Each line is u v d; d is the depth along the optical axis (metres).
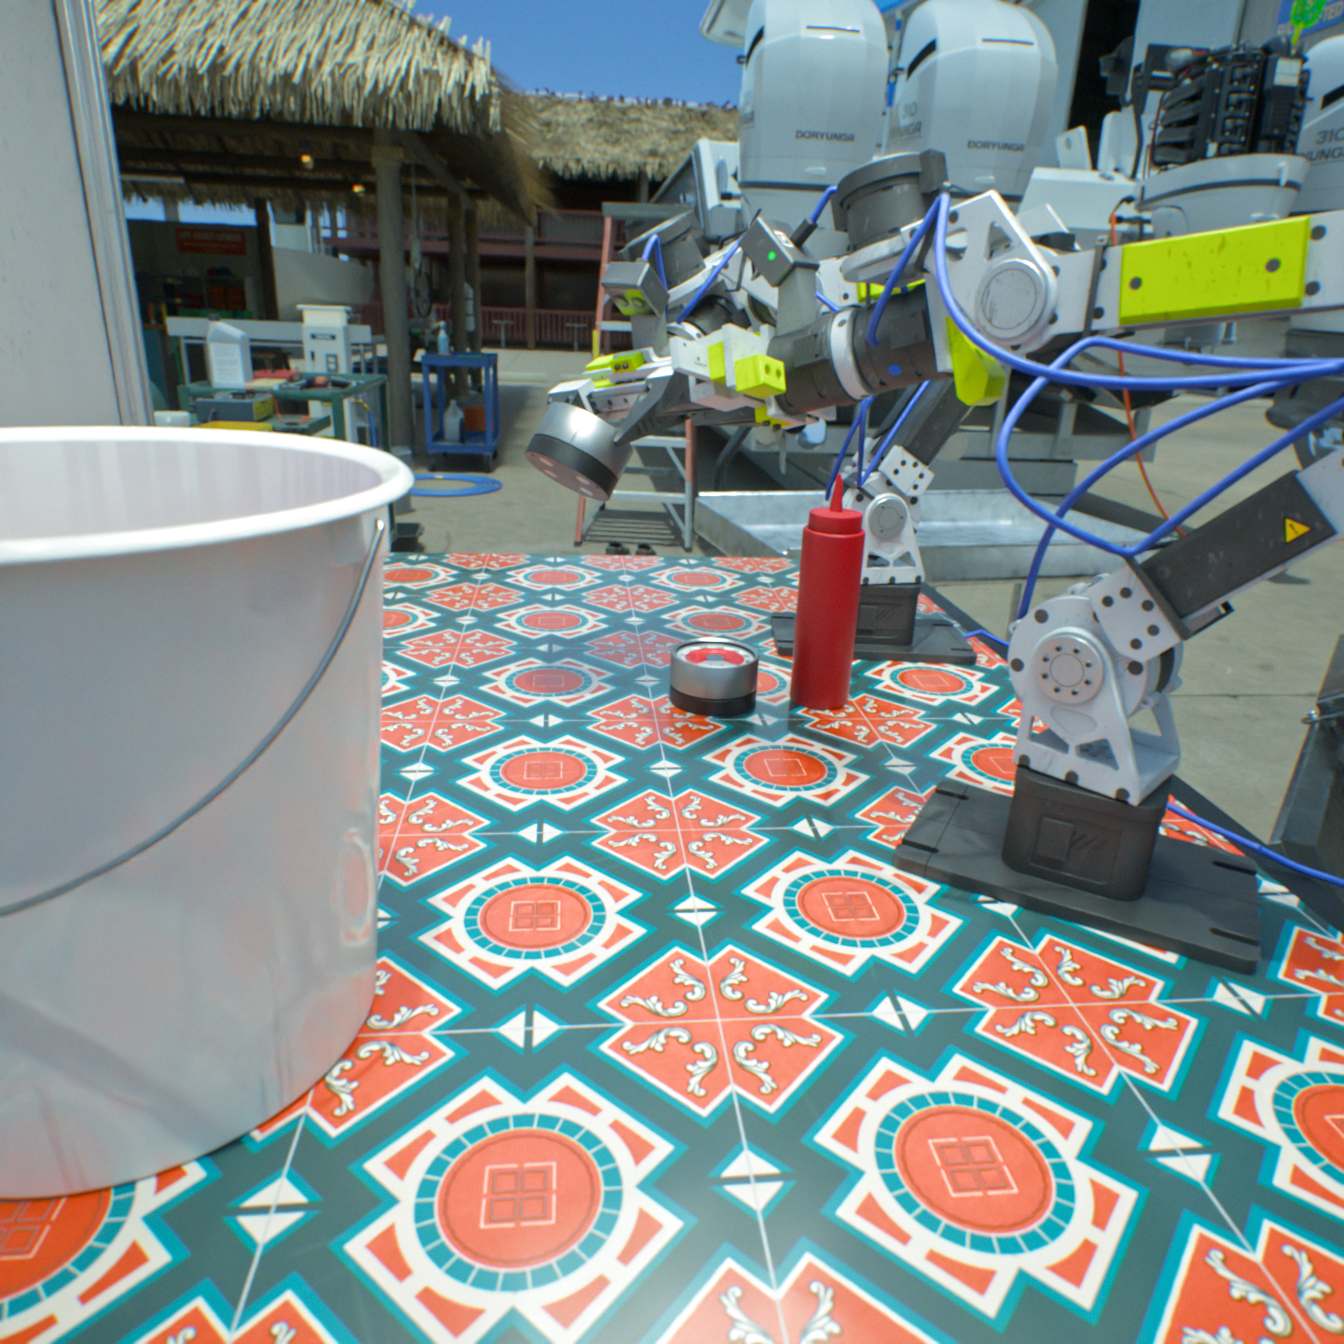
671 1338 0.330
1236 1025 0.493
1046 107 4.007
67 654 0.291
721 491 2.402
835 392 0.640
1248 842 0.644
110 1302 0.334
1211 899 0.584
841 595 0.829
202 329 7.308
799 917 0.566
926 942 0.549
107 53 6.022
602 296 5.047
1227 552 0.491
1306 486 0.465
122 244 1.160
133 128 8.683
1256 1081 0.457
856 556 0.823
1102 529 2.298
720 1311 0.340
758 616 1.133
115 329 1.185
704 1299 0.344
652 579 1.270
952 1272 0.358
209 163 10.883
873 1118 0.426
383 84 5.910
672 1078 0.443
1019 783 0.591
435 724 0.804
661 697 0.881
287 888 0.378
